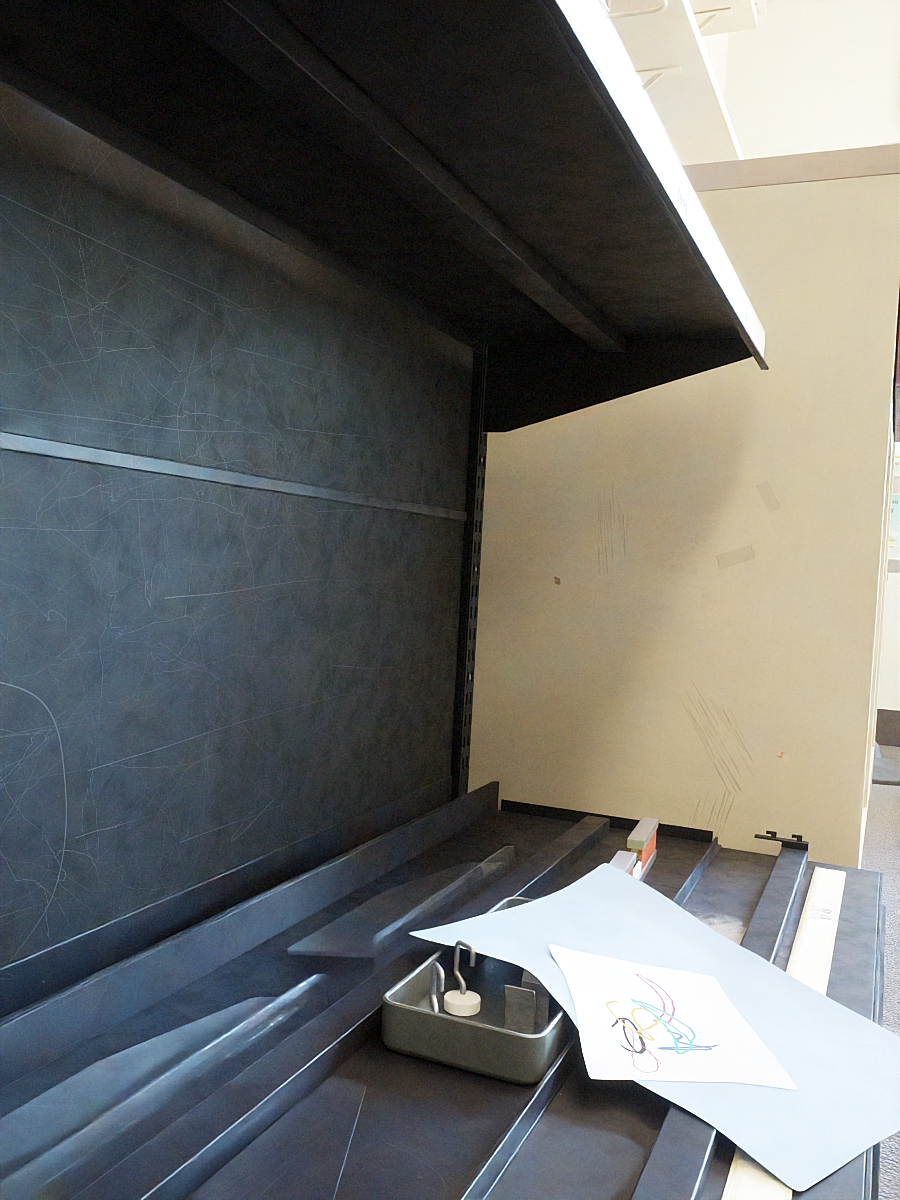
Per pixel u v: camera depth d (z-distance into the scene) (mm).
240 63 493
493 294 954
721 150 2015
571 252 813
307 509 870
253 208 741
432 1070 569
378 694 1014
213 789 773
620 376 1117
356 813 987
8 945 598
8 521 578
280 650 845
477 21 474
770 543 1123
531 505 1233
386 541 1008
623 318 1016
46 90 560
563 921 735
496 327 1087
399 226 774
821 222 1098
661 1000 634
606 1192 471
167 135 627
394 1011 583
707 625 1152
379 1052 587
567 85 531
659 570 1172
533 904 768
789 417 1114
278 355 815
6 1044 527
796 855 1023
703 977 676
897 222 1068
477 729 1264
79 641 635
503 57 506
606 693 1199
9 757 590
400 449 1023
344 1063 572
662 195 589
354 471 940
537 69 516
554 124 579
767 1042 608
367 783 1005
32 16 493
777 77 2901
